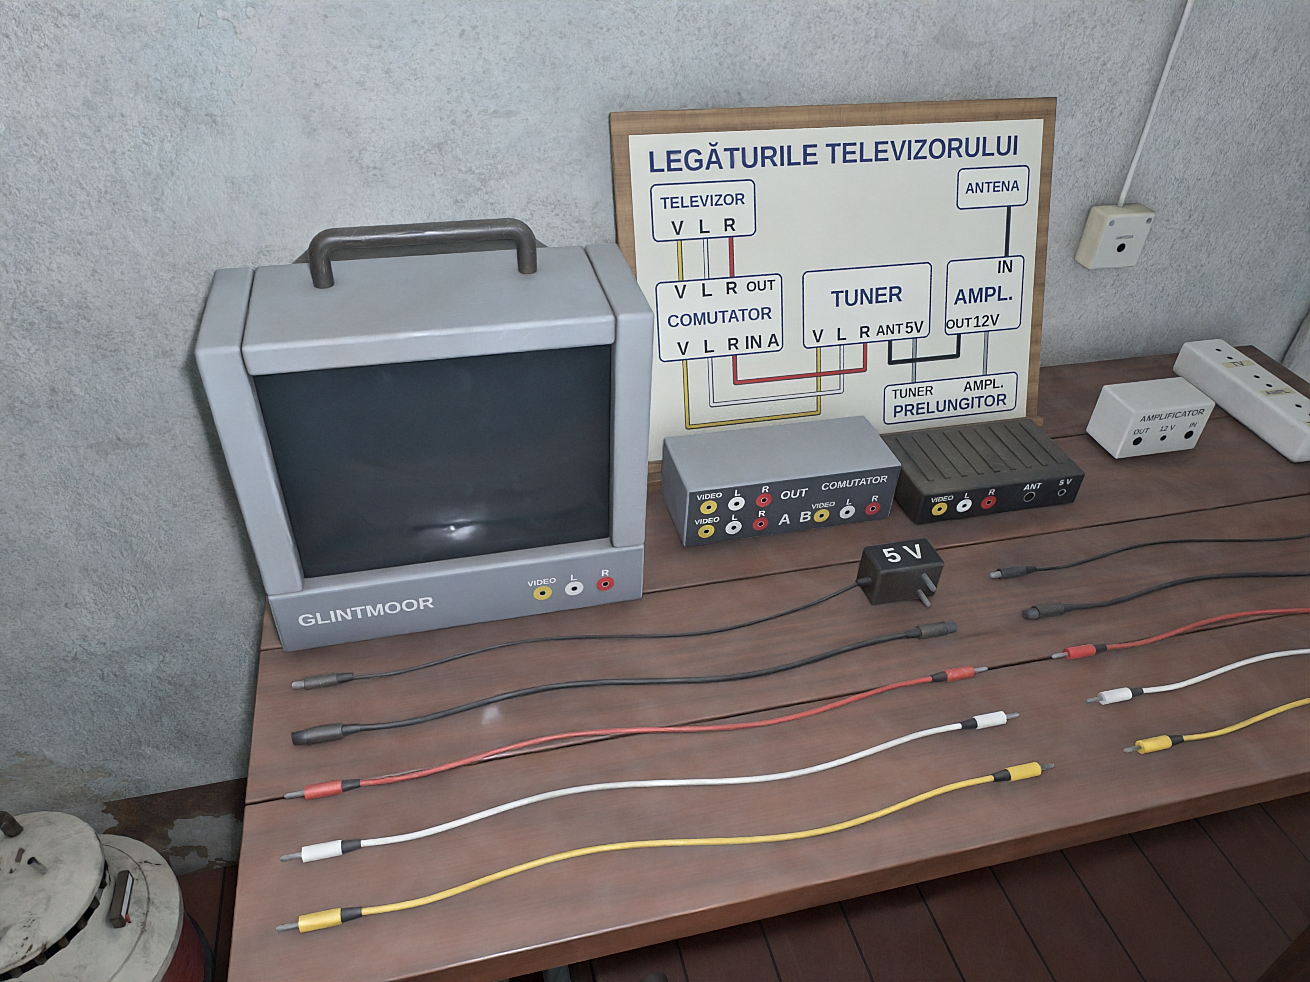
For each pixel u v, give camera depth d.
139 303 0.858
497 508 0.706
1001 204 0.936
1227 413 1.081
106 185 0.791
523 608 0.766
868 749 0.686
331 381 0.614
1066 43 0.926
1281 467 0.999
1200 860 1.460
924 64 0.904
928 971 1.308
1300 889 1.429
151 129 0.774
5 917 0.970
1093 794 0.668
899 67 0.899
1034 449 0.933
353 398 0.624
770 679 0.739
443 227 0.633
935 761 0.684
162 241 0.830
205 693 1.169
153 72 0.750
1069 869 1.439
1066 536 0.894
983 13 0.887
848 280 0.918
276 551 0.670
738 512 0.842
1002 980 1.303
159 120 0.771
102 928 1.039
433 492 0.681
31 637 1.053
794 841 0.629
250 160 0.807
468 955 0.561
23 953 0.957
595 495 0.729
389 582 0.714
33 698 1.106
